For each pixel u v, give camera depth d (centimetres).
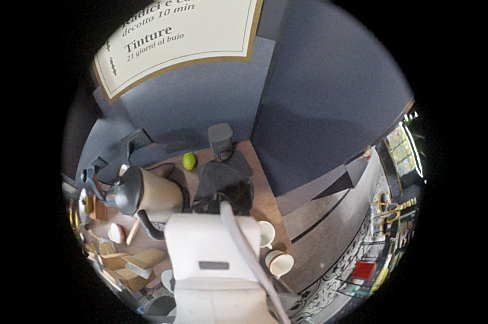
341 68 7.0
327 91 12.2
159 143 29.9
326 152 17.2
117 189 11.5
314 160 20.8
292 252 28.9
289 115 24.6
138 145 24.3
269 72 23.1
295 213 121.2
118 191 11.4
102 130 10.3
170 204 23.2
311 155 21.4
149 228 12.0
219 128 30.4
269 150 40.2
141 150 27.6
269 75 24.1
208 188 33.1
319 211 124.4
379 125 5.3
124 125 16.1
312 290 57.1
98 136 9.9
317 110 16.2
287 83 20.5
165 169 37.4
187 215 5.9
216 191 25.3
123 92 9.3
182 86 18.1
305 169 24.3
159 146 31.1
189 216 5.9
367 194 150.1
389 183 188.7
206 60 14.6
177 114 24.4
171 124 26.2
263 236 30.1
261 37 12.6
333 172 63.6
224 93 24.6
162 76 13.2
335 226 113.4
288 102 23.1
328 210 125.8
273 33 11.4
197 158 41.6
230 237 5.2
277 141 33.6
